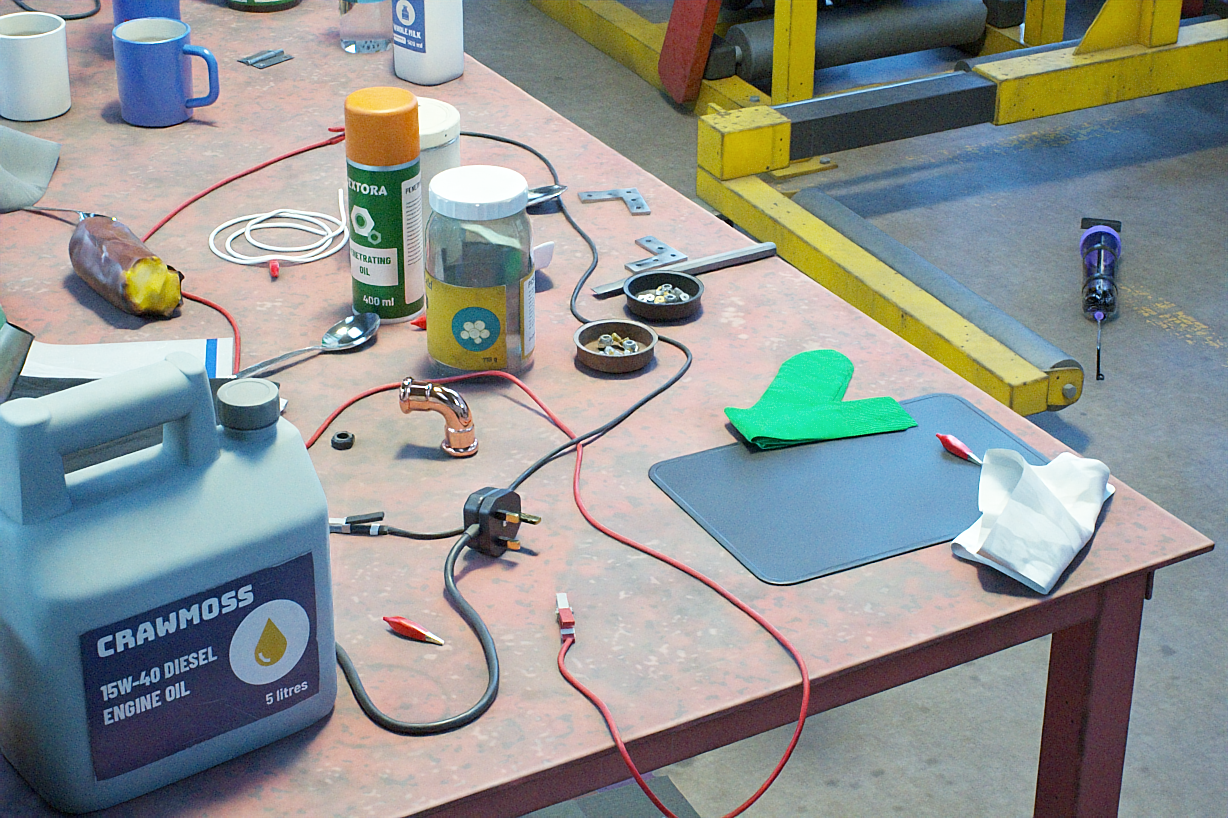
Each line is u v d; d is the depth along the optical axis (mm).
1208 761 3147
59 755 1564
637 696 1713
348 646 1765
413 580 1844
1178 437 3910
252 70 2804
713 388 2122
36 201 2466
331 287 2296
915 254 4106
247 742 1642
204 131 2639
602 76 5330
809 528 1911
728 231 2416
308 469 1621
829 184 4810
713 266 2331
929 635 1783
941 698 3266
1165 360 4148
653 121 5099
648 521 1923
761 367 2158
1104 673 1944
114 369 2145
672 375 2143
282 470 1609
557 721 1686
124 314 2242
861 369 2156
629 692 1717
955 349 3767
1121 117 5139
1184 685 3297
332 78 2784
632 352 2161
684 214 2452
